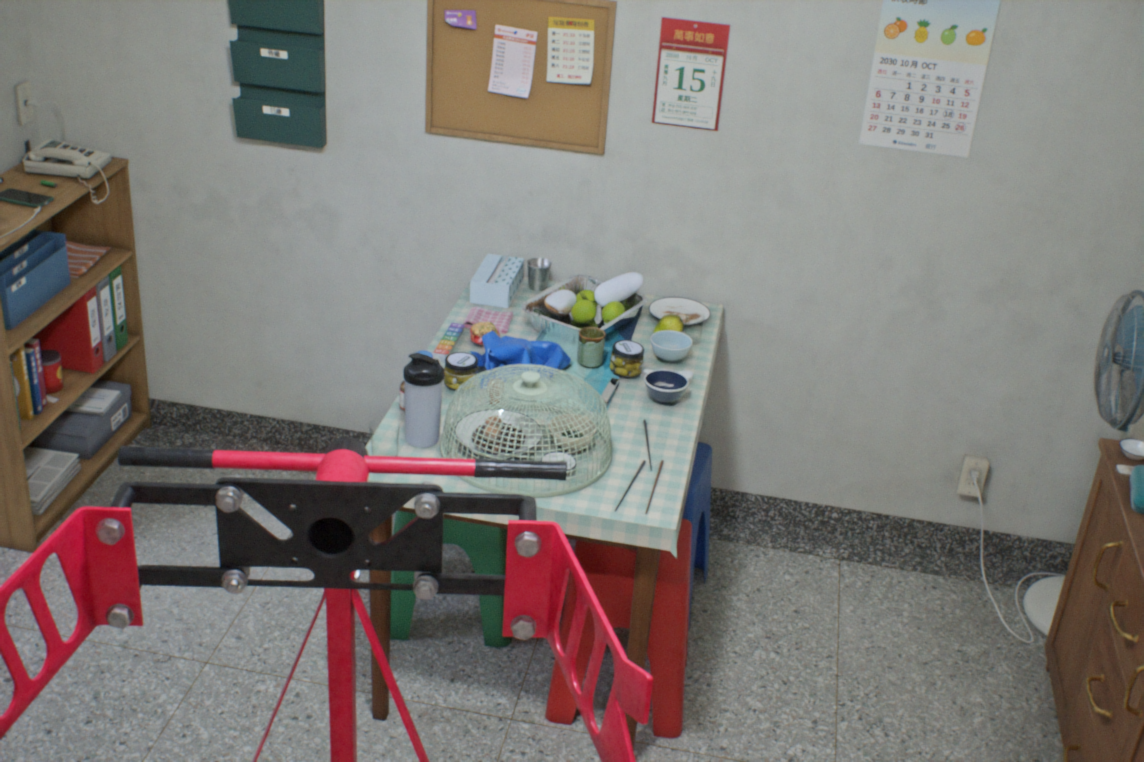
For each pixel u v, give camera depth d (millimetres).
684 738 3477
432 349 3647
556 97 3845
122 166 4138
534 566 2195
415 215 4106
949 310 3934
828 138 3769
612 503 3053
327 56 3925
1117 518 3256
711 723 3533
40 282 3886
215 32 3953
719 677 3695
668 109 3801
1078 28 3516
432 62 3864
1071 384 3970
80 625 2155
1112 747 3023
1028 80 3599
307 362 4416
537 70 3820
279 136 4019
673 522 3004
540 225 4046
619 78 3799
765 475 4297
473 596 3932
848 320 4006
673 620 3331
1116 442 3465
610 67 3772
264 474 4415
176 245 4305
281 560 2303
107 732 3349
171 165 4178
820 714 3592
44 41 4065
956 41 3583
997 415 4058
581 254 4065
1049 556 4243
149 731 3363
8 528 3933
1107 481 3393
